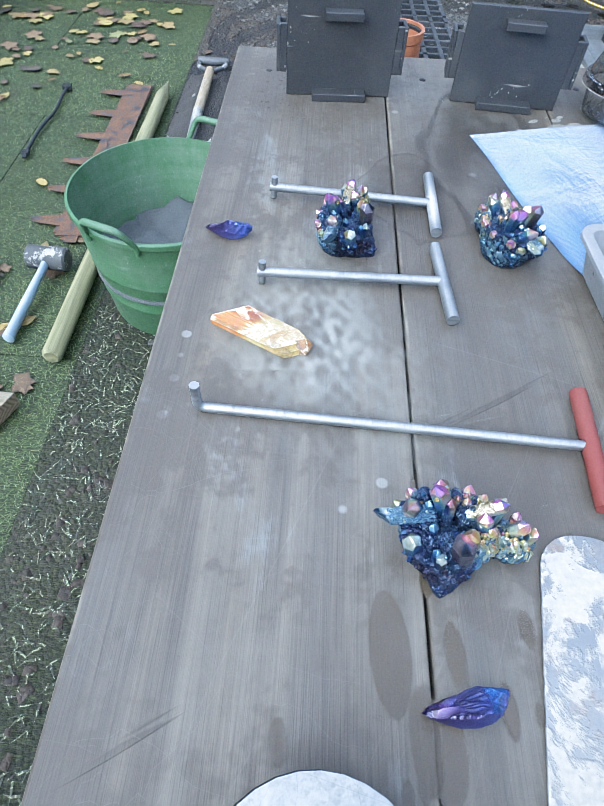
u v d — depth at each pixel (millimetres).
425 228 521
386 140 613
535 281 481
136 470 357
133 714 275
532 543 311
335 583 318
